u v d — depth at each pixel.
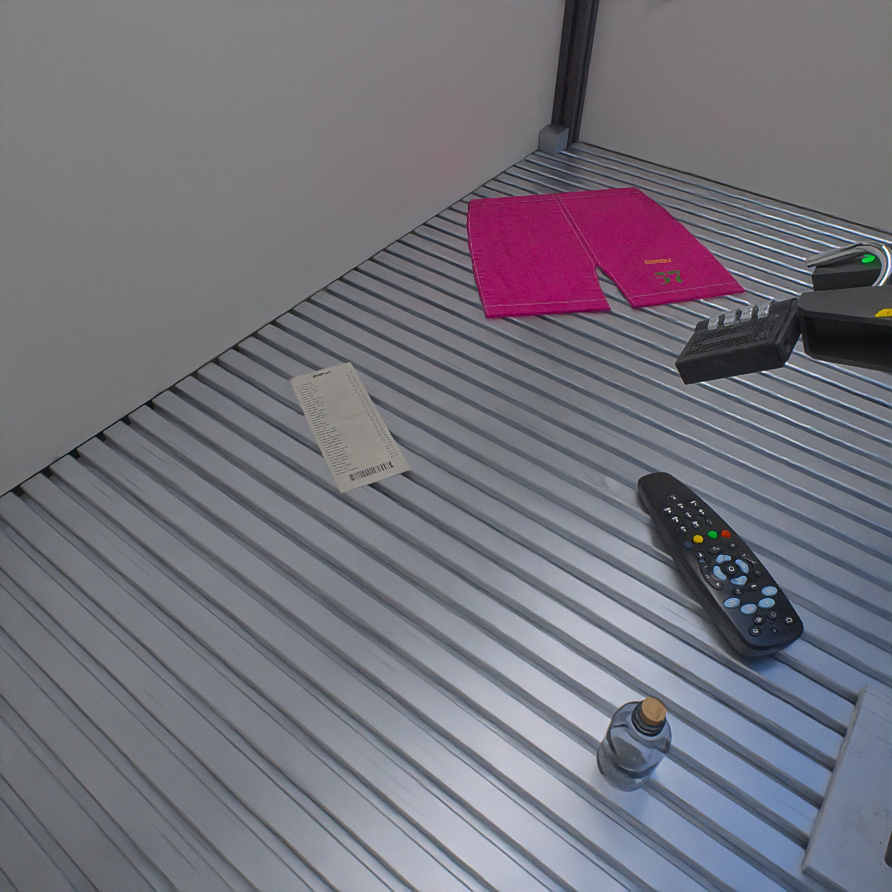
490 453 0.710
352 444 0.716
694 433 0.733
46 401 0.660
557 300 0.891
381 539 0.635
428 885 0.446
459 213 1.055
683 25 1.031
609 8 1.080
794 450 0.717
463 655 0.568
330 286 0.917
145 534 0.636
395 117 0.879
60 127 0.560
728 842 0.476
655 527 0.658
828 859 0.448
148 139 0.625
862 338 0.289
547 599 0.593
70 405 0.683
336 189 0.851
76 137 0.574
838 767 0.489
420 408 0.756
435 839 0.466
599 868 0.454
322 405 0.757
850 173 1.011
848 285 0.298
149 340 0.725
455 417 0.751
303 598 0.591
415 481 0.699
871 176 0.997
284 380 0.786
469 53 0.943
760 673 0.548
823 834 0.458
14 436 0.649
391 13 0.795
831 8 0.913
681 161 1.151
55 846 0.471
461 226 1.040
